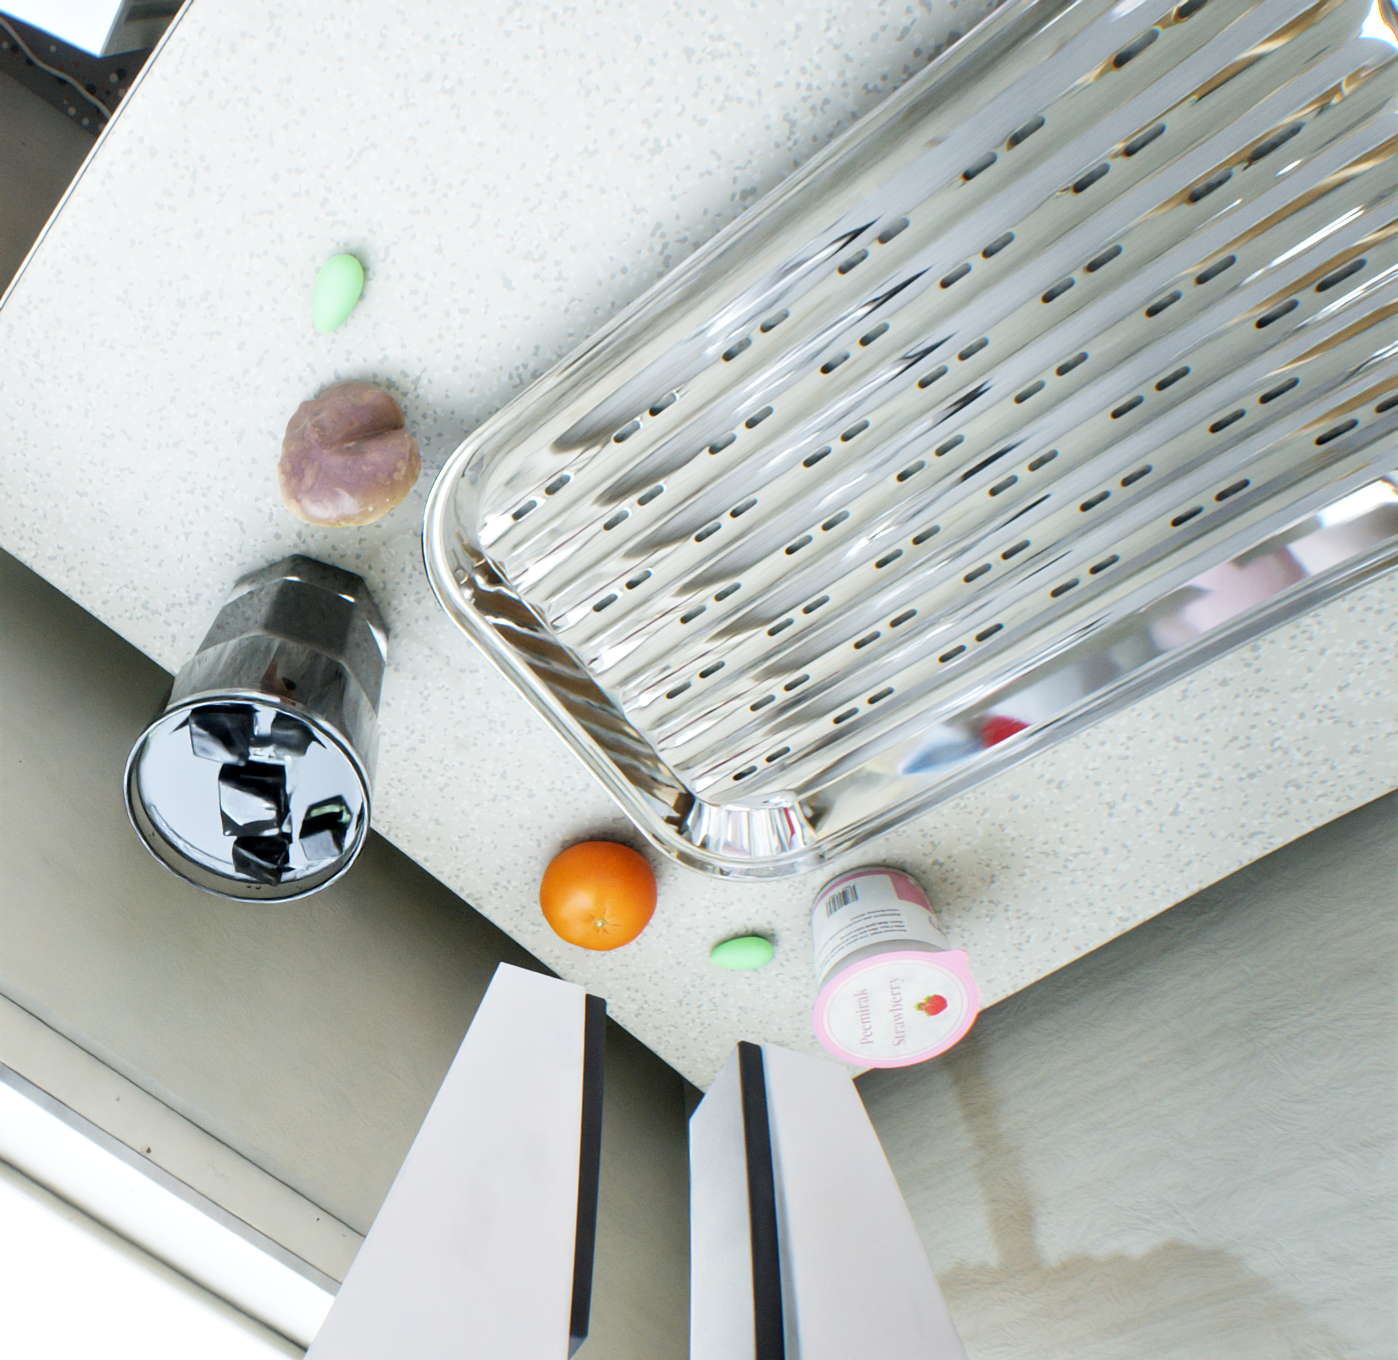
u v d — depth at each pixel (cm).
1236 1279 36.7
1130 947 48.5
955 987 43.4
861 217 33.4
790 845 47.0
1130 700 37.2
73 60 109.0
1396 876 39.2
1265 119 28.1
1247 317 30.9
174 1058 50.1
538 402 39.3
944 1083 54.3
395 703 51.2
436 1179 7.3
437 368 41.5
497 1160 7.5
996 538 38.1
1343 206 28.6
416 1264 6.8
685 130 33.8
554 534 43.9
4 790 53.4
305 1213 50.3
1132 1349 38.6
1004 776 43.8
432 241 38.7
